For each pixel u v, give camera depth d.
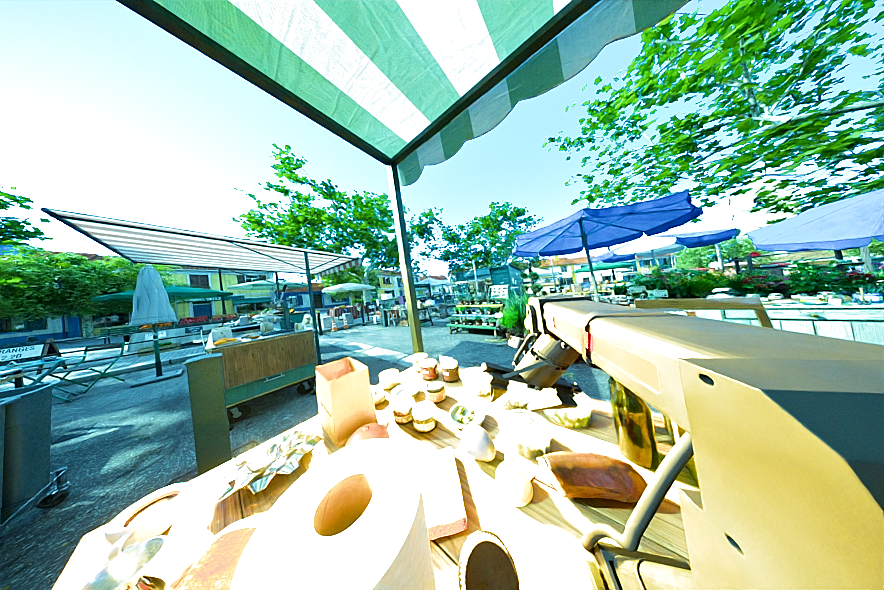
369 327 5.894
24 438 0.878
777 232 2.122
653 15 0.419
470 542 0.212
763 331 0.069
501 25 0.486
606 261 4.309
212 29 0.460
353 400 0.457
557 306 0.184
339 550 0.119
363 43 0.499
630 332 0.087
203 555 0.202
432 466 0.333
